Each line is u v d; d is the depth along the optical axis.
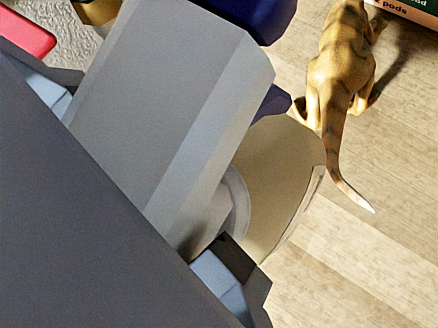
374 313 0.370
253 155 0.169
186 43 0.086
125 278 0.053
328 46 0.365
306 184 0.205
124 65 0.088
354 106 0.406
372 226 0.395
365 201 0.286
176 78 0.086
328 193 0.411
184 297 0.059
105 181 0.065
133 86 0.088
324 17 0.479
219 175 0.101
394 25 0.465
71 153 0.063
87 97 0.089
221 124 0.087
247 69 0.086
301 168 0.193
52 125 0.064
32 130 0.060
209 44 0.085
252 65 0.087
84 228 0.054
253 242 0.174
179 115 0.086
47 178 0.055
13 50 0.094
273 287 0.387
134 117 0.087
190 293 0.061
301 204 0.235
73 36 0.417
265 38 0.094
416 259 0.381
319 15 0.480
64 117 0.093
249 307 0.093
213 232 0.127
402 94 0.436
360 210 0.402
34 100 0.066
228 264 0.102
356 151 0.422
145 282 0.055
